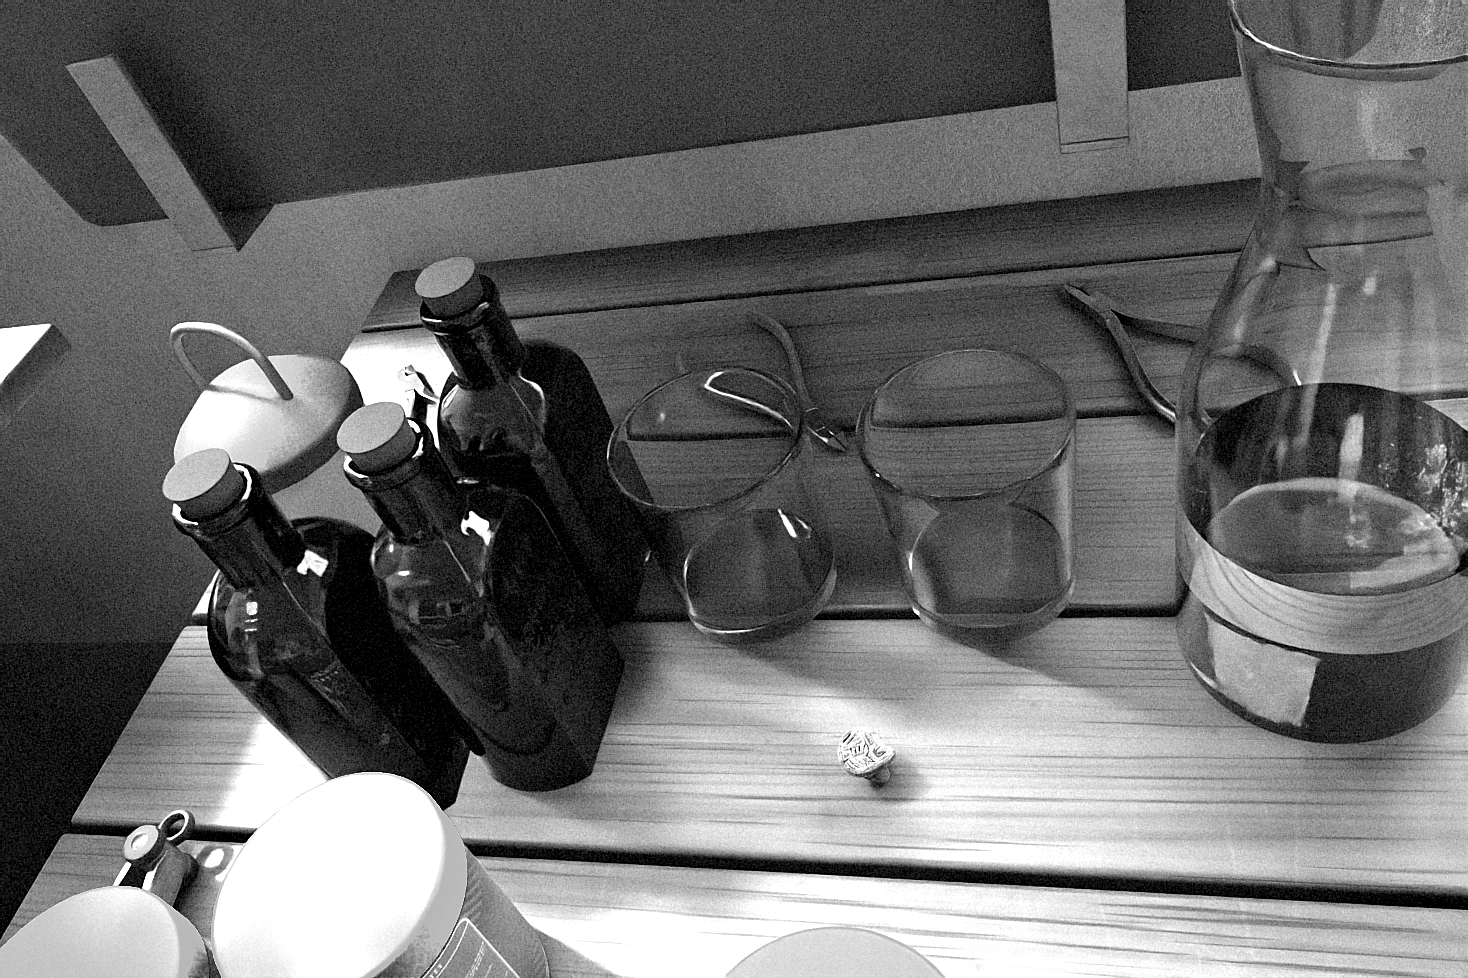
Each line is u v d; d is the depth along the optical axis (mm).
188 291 851
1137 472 523
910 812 440
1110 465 530
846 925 417
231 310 857
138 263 839
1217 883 398
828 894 426
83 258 845
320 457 477
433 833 368
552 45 463
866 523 542
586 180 723
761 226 725
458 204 753
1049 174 666
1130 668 458
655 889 444
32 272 865
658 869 450
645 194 723
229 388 485
